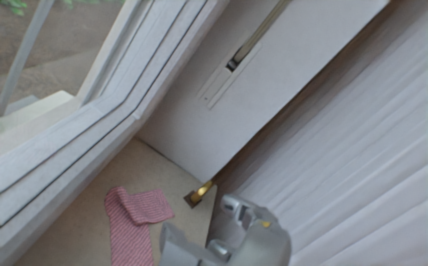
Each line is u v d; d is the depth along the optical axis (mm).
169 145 692
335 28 520
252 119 628
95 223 460
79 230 435
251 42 541
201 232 602
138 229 499
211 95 610
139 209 515
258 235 207
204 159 698
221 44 560
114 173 562
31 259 367
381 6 494
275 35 539
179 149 693
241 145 664
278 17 523
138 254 466
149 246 490
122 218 494
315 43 536
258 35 534
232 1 521
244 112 622
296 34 533
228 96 609
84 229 441
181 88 615
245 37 544
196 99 623
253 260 184
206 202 685
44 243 390
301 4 509
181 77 603
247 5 521
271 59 561
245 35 542
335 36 526
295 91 585
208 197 705
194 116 644
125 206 496
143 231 504
